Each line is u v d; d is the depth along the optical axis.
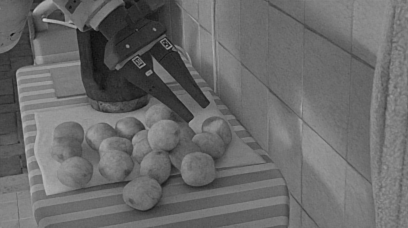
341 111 0.980
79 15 1.097
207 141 1.067
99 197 1.002
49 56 1.579
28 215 2.719
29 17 1.549
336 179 1.028
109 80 1.246
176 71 1.151
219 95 1.585
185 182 1.010
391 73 0.486
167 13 1.998
